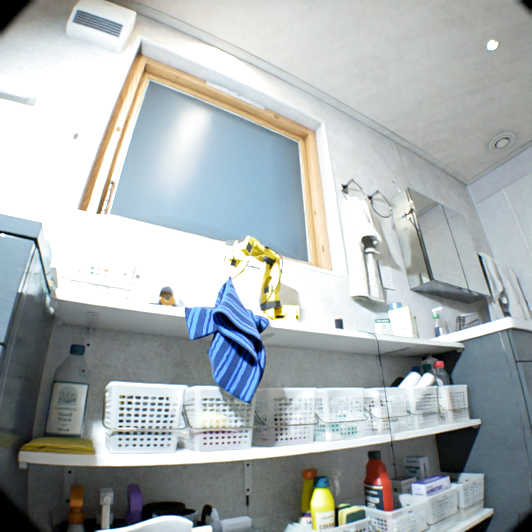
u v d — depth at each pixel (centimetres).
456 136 220.2
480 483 104.4
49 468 61.8
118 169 115.7
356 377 117.6
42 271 50.9
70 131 97.7
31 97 90.2
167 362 85.7
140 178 120.7
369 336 98.2
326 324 120.6
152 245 97.4
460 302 180.4
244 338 69.8
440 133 218.1
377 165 194.4
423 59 167.9
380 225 168.1
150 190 120.9
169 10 141.6
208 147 146.0
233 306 72.9
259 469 86.0
